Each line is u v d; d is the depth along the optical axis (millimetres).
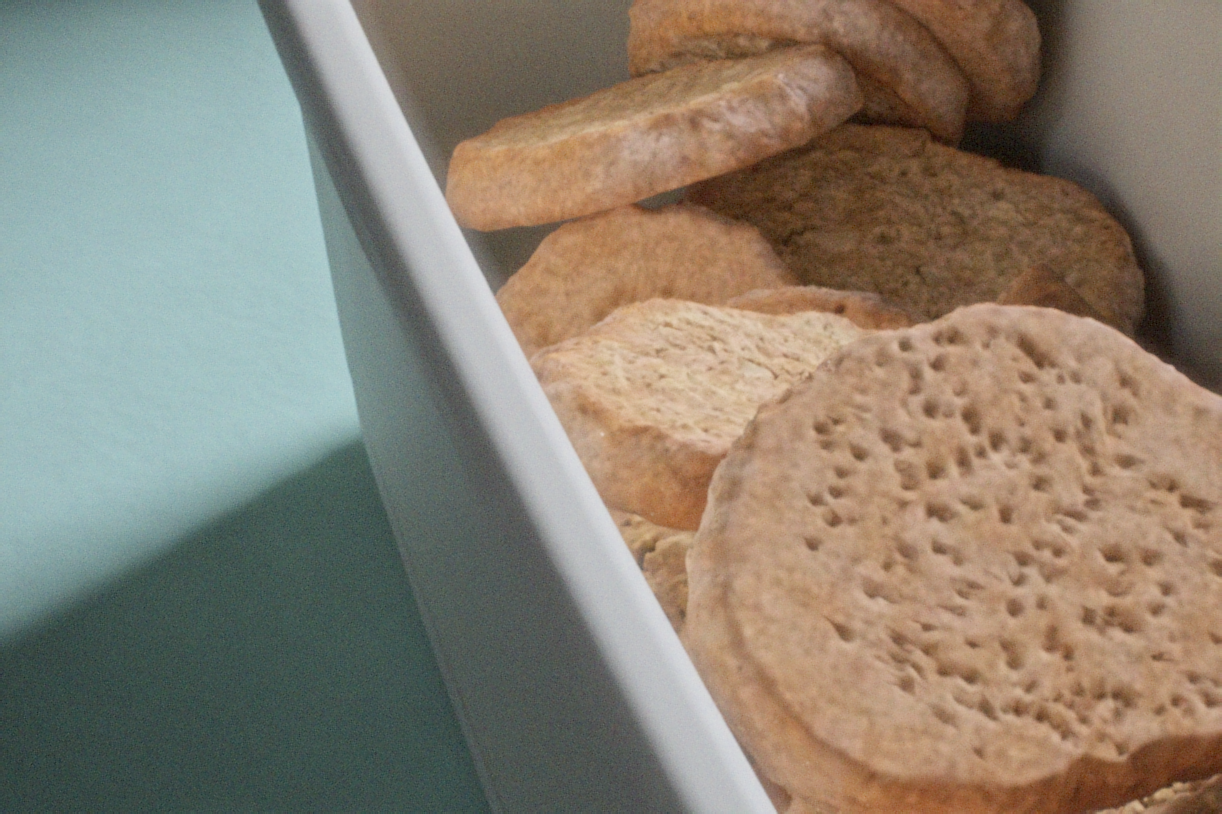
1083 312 394
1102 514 311
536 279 436
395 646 481
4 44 630
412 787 456
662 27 478
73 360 543
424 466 402
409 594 491
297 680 475
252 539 503
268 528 505
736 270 432
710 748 256
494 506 288
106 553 501
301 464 518
